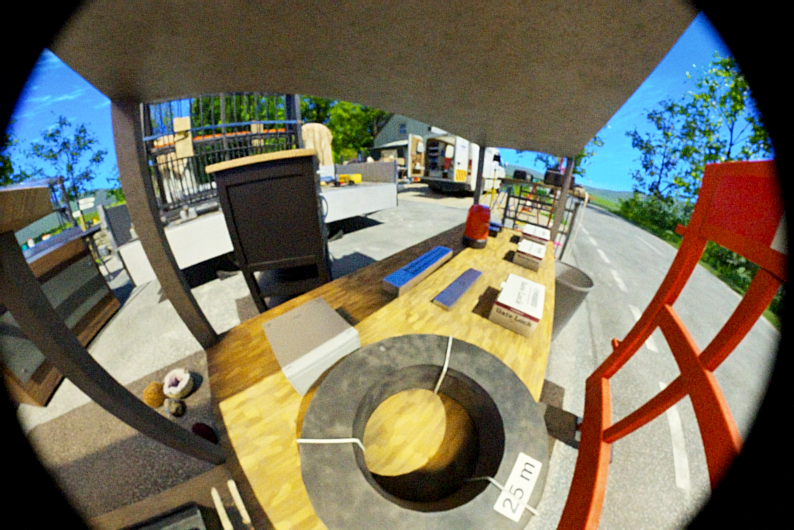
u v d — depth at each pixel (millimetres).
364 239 2176
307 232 626
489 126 412
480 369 170
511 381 151
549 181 809
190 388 489
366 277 450
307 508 81
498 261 522
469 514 57
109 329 567
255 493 81
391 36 113
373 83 224
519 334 274
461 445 140
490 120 359
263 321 305
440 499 90
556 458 315
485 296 376
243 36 76
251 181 488
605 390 329
